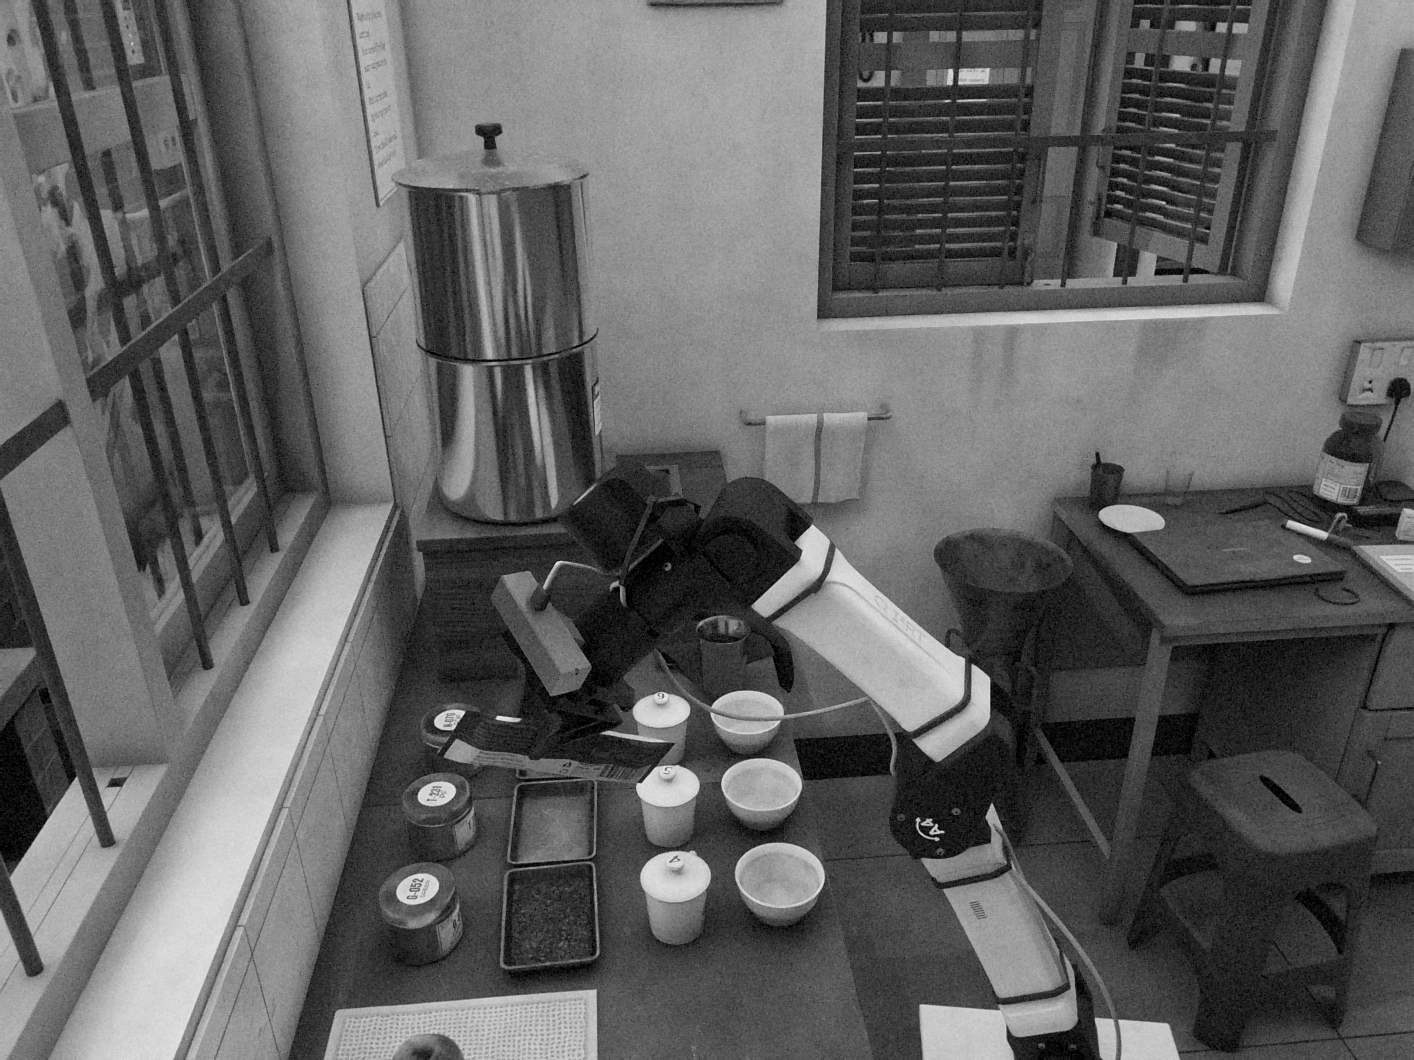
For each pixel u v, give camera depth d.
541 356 1.414
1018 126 2.210
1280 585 2.102
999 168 2.282
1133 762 2.148
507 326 1.372
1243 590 2.087
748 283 2.200
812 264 2.195
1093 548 2.268
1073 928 2.325
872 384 2.317
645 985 1.101
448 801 1.252
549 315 1.388
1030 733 2.717
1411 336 2.378
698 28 1.989
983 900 0.854
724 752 1.431
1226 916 1.978
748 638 1.654
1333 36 2.136
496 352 1.385
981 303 2.354
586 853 1.267
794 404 2.322
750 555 0.749
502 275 1.344
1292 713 2.366
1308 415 2.439
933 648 0.795
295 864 1.080
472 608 1.534
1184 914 2.355
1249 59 2.273
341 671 1.286
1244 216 2.387
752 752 1.414
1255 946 1.960
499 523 1.501
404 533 1.689
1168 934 2.307
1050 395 2.364
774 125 2.073
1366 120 2.166
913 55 2.171
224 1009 0.882
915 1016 2.134
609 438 2.319
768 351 2.266
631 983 1.104
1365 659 2.121
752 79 2.034
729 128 2.068
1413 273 2.315
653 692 1.554
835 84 2.136
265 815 1.037
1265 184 2.304
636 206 2.116
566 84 2.010
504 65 1.987
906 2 2.133
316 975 1.118
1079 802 2.462
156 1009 0.842
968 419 2.372
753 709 1.469
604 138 2.057
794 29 2.003
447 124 2.022
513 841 1.267
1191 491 2.488
